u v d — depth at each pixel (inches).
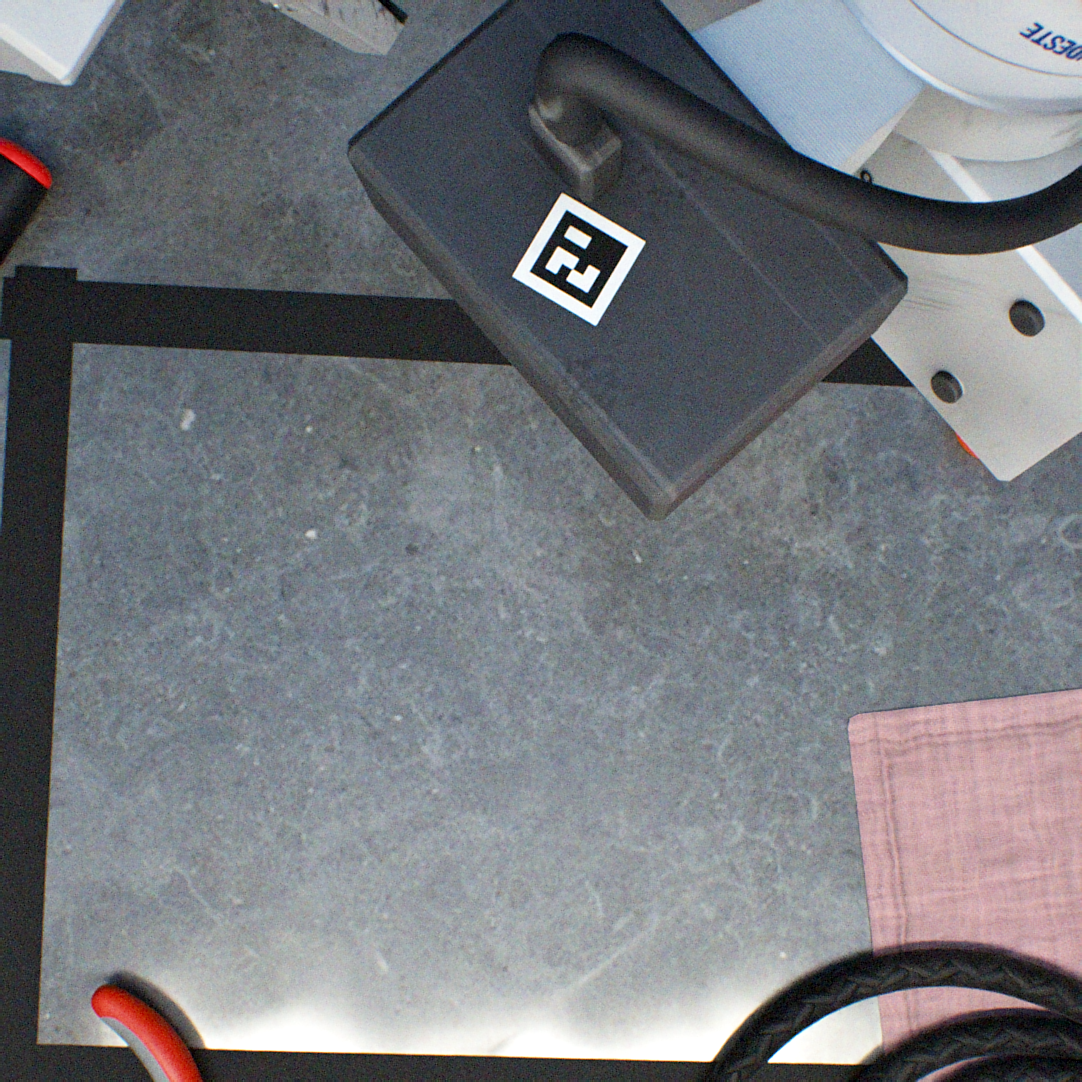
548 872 22.74
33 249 23.05
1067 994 22.15
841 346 9.74
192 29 23.13
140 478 22.94
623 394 9.72
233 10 23.14
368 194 10.56
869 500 22.88
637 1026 22.67
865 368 22.93
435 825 22.77
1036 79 10.31
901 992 22.63
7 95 23.12
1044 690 22.79
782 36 10.24
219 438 22.95
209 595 22.89
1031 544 22.85
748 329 9.71
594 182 9.33
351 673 22.84
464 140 9.77
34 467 22.94
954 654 22.81
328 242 23.03
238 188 23.06
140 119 23.10
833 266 9.71
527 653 22.84
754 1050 22.19
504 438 22.93
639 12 9.77
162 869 22.77
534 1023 22.68
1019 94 10.47
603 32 9.77
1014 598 22.83
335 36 12.45
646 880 22.73
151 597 22.89
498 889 22.74
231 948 22.73
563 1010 22.68
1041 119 10.75
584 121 8.65
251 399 22.97
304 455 22.94
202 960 22.73
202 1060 22.68
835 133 10.10
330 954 22.72
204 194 23.06
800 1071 22.63
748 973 22.69
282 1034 22.69
